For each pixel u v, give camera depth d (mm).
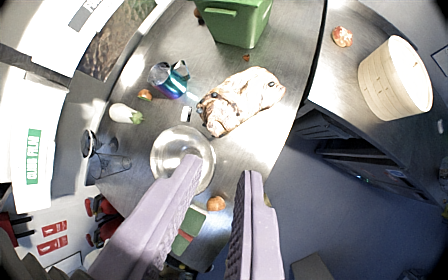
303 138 1156
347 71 331
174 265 950
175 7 487
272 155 374
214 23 340
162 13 454
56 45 108
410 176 248
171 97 426
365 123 306
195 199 404
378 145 296
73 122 346
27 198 102
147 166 448
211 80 432
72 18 107
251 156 385
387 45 166
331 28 351
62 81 200
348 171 955
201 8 287
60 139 308
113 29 206
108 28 194
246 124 397
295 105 373
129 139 477
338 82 337
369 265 725
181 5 507
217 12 269
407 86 148
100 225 607
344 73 334
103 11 151
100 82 397
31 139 113
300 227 1077
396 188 486
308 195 1104
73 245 390
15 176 79
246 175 69
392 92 193
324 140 1124
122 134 487
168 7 456
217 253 371
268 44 407
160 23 480
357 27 323
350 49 331
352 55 328
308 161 1141
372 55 240
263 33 414
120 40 238
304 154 1155
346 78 331
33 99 102
